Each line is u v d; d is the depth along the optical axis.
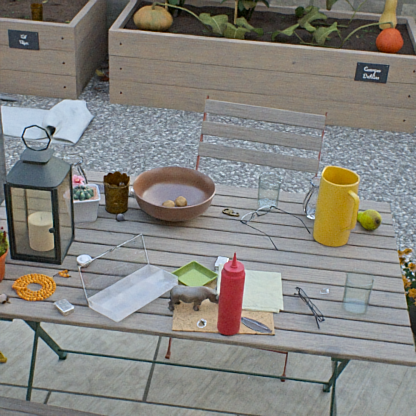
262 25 4.659
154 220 2.095
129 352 2.698
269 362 2.694
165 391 2.547
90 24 4.683
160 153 4.018
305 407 2.519
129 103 4.522
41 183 1.780
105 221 2.077
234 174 3.866
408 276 2.836
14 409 1.850
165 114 4.445
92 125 4.264
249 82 4.366
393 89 4.287
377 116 4.381
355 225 1.957
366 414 2.506
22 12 4.615
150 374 2.613
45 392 2.510
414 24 4.719
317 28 4.365
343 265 1.960
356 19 4.852
